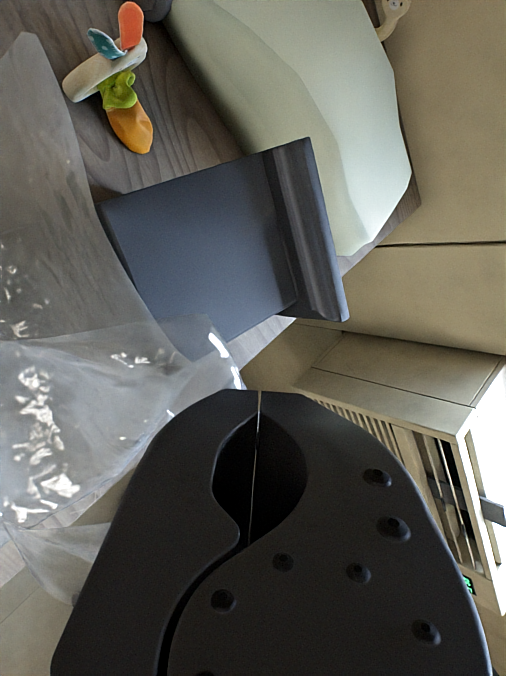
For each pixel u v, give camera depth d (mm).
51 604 1352
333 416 133
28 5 349
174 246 218
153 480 94
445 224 723
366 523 86
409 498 93
